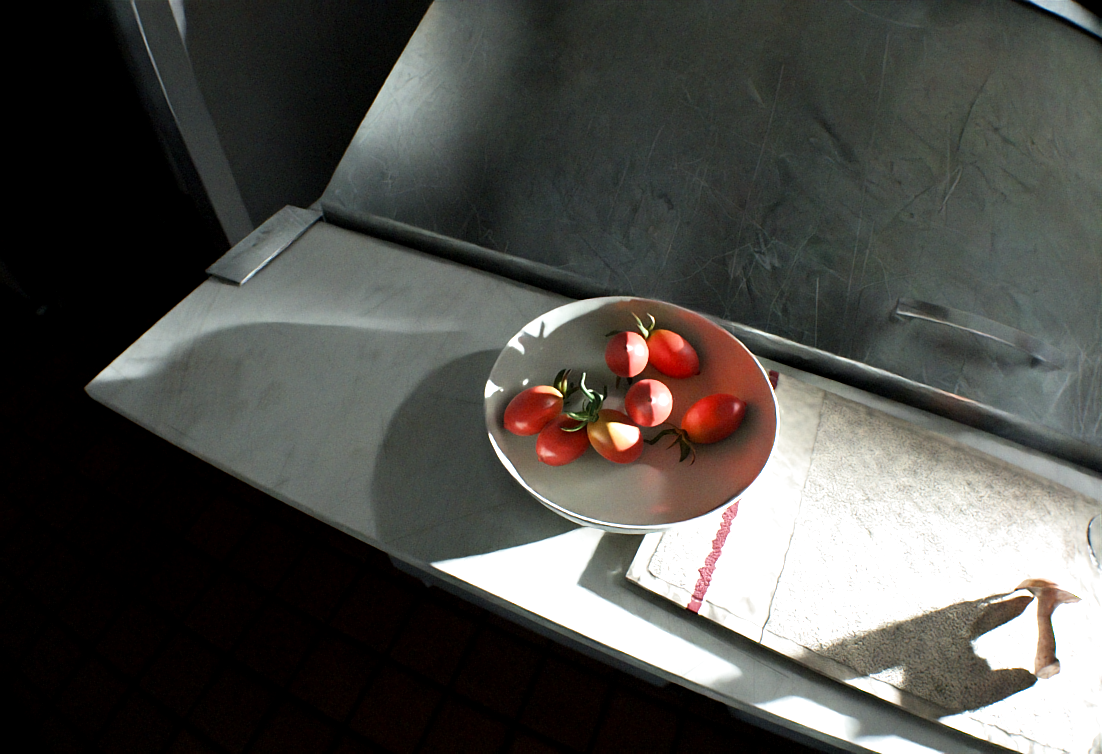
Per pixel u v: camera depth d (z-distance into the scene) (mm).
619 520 336
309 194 871
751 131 483
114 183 1680
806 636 301
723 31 515
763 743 1052
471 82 543
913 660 292
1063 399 388
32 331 1695
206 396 399
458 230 501
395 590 1227
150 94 667
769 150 475
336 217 540
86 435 1444
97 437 1442
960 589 319
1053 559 330
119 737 984
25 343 1659
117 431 1460
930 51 479
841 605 313
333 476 361
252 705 1055
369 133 546
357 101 897
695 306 450
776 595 316
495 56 547
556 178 499
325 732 1035
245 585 1213
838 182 459
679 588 318
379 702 1078
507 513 349
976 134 451
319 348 433
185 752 985
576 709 1087
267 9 674
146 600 1173
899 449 384
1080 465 393
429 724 1059
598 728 1067
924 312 396
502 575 324
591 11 545
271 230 524
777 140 477
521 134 517
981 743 266
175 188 1905
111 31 1498
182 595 1187
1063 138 438
